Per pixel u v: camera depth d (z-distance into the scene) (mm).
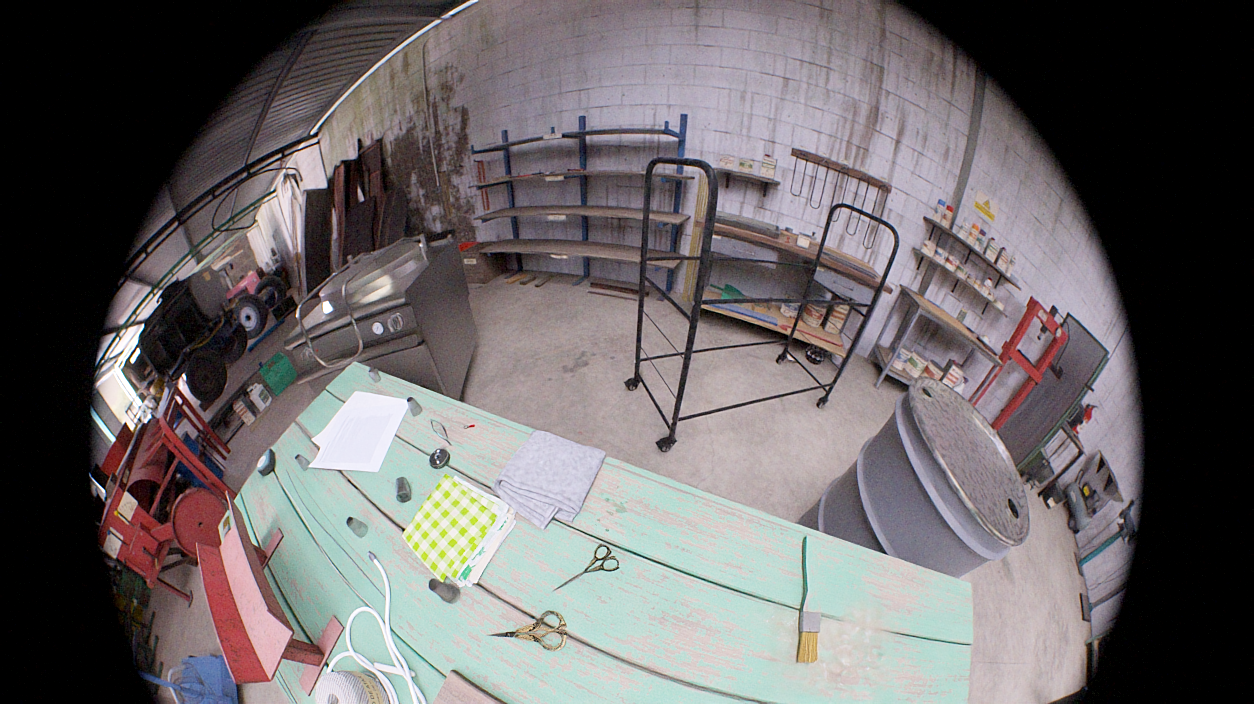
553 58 1197
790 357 2147
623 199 2241
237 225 2966
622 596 431
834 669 332
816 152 1276
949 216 925
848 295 1592
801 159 1380
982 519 360
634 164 1942
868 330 2111
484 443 607
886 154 970
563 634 388
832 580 428
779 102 1085
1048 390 866
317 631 328
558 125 1781
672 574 453
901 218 1270
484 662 357
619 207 2246
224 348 2375
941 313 1378
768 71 902
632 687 347
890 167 1030
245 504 457
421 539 453
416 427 635
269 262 5634
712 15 617
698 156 1709
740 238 1691
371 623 364
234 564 261
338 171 2181
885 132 836
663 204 2159
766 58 812
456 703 295
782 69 841
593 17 802
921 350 1896
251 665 160
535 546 478
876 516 698
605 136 1791
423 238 1316
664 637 392
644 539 489
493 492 537
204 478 841
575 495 509
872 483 735
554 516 504
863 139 988
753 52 807
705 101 1301
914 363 1758
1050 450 1190
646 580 447
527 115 1730
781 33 570
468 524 477
